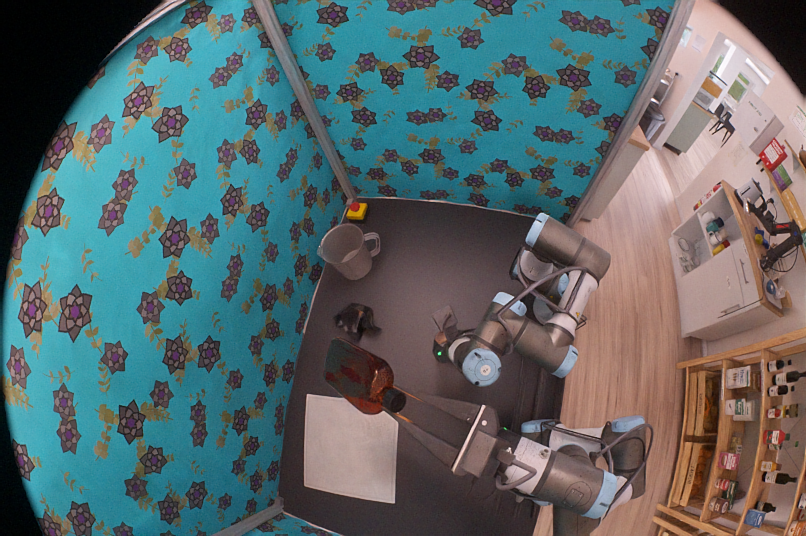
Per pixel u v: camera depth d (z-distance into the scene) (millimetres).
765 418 641
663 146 2024
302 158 644
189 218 349
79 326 138
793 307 584
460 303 913
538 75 401
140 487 251
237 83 283
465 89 491
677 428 1448
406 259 956
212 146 325
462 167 795
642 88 298
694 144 2087
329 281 956
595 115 457
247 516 617
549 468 273
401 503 793
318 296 947
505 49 348
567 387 1568
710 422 1241
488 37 323
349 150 758
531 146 642
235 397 599
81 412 137
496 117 566
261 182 523
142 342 293
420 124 634
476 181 855
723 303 1076
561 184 758
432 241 966
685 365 1425
